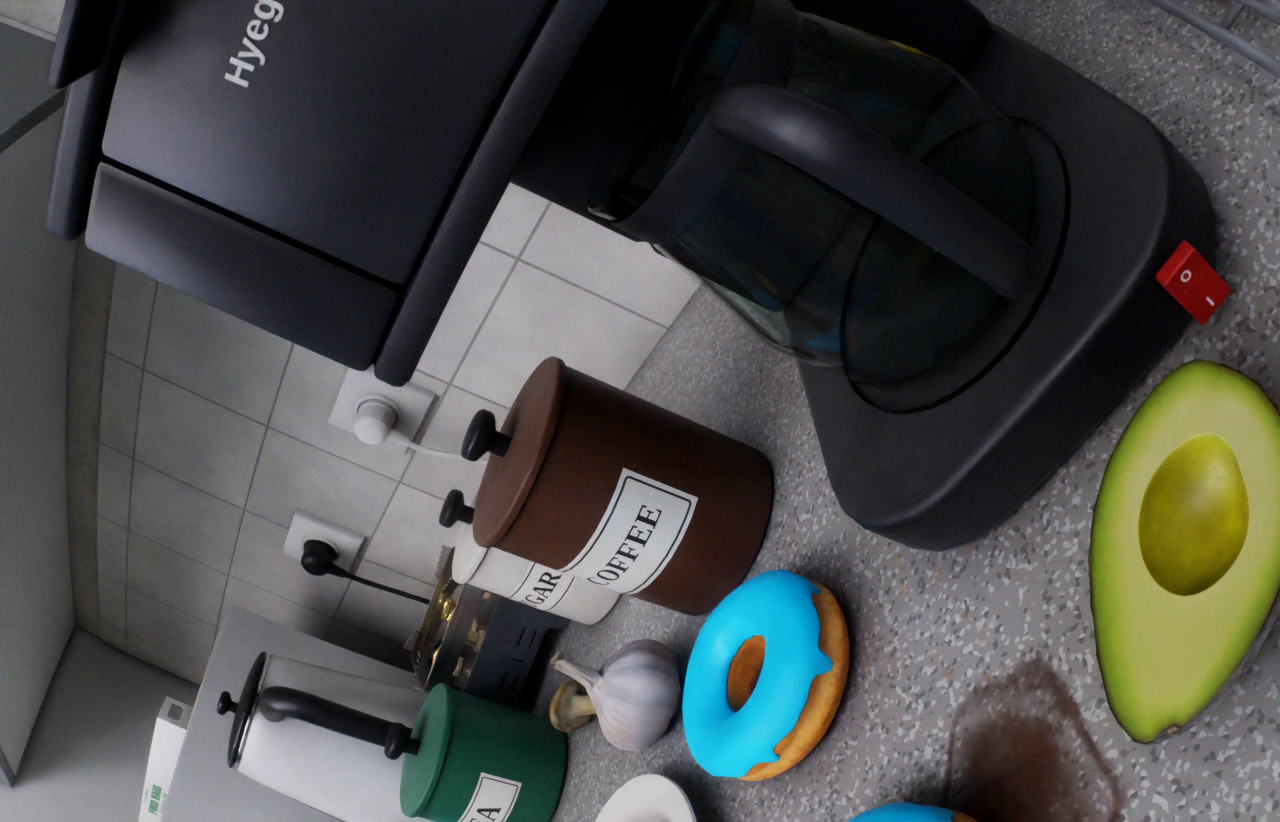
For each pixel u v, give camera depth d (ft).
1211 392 0.570
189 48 0.567
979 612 0.887
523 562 1.781
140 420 2.589
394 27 0.573
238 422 2.581
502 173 0.652
